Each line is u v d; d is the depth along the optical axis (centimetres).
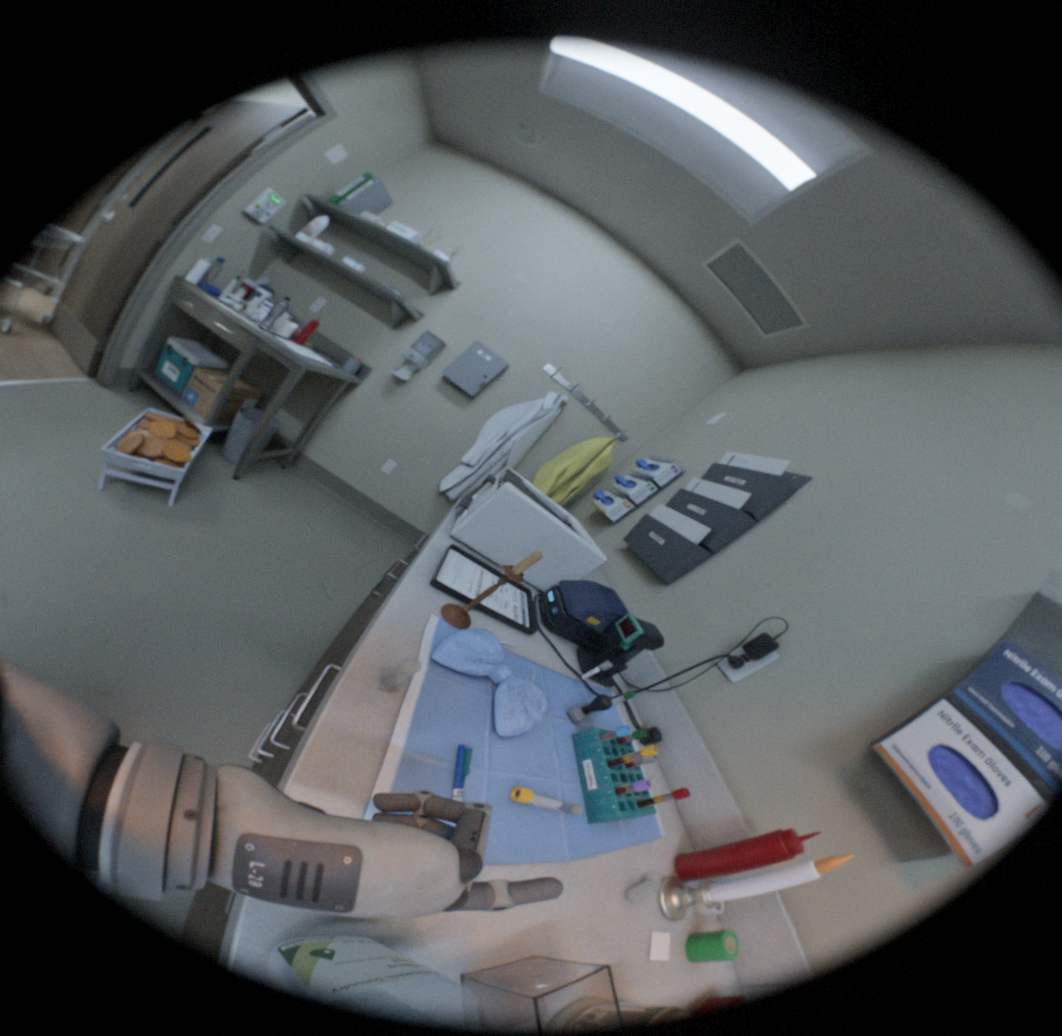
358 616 78.3
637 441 170.3
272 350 86.5
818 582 46.3
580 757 30.9
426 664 30.5
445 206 84.8
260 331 78.0
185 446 79.7
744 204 43.5
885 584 34.8
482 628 44.2
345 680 22.3
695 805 29.7
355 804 13.1
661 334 135.7
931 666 20.7
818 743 26.5
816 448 67.8
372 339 127.3
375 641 28.5
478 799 19.1
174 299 57.3
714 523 74.1
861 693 27.2
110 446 49.8
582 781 27.5
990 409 22.4
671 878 16.0
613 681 55.7
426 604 39.8
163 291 50.9
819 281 57.3
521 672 40.9
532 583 71.6
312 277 99.9
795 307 78.6
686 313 128.1
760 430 95.2
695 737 40.6
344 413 147.8
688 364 145.4
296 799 10.9
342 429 152.6
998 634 13.6
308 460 159.6
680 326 132.8
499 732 27.2
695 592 69.5
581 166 55.5
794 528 59.2
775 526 64.1
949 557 26.2
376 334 126.1
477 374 138.6
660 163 39.5
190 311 64.5
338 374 114.9
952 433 31.8
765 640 44.3
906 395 46.5
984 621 16.6
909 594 30.0
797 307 77.9
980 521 22.7
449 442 163.3
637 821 24.9
